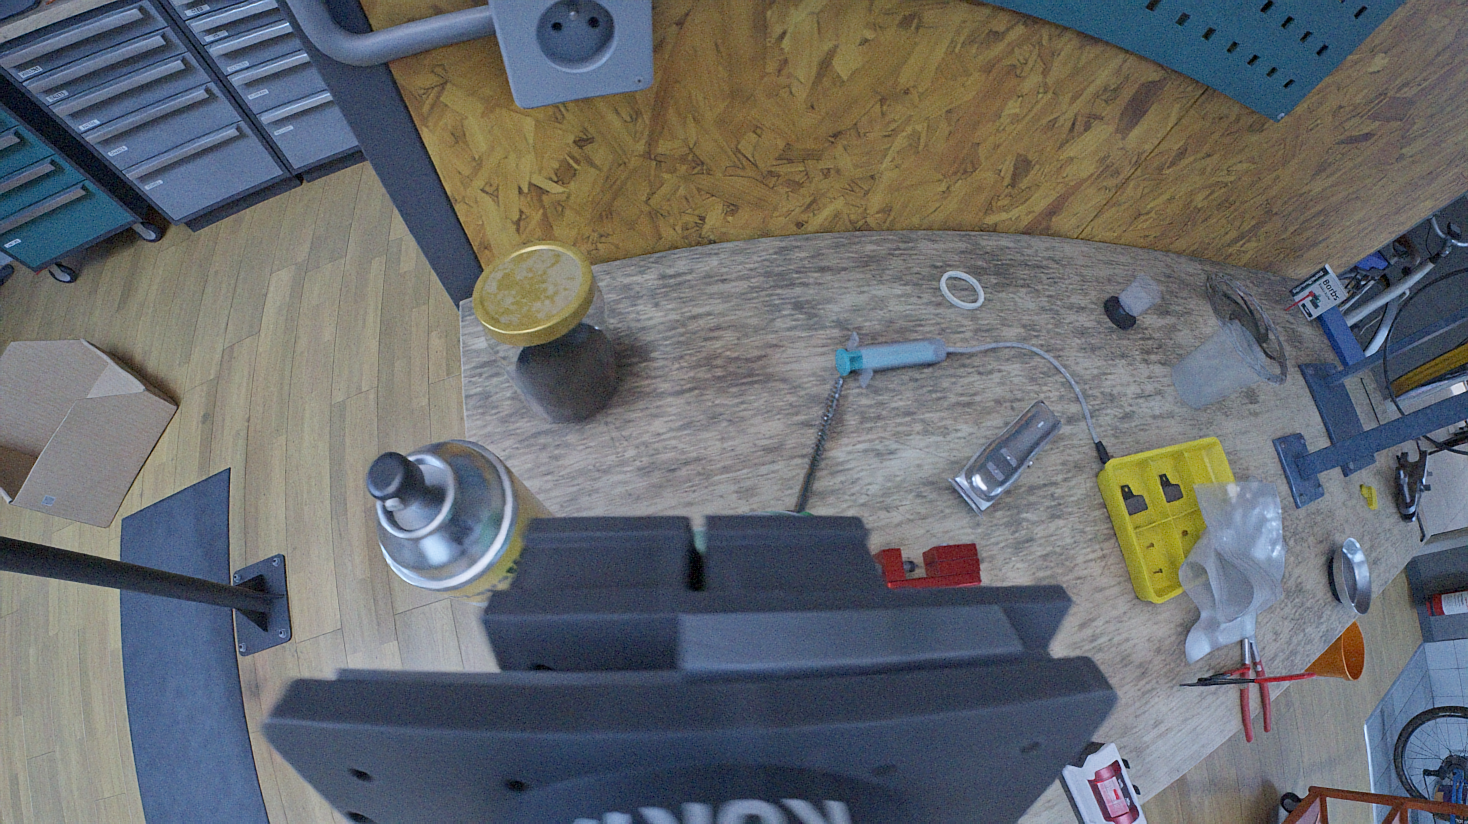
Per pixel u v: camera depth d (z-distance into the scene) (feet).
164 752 2.692
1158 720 1.290
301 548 3.392
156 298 3.267
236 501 3.282
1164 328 1.623
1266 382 1.749
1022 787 0.216
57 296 2.882
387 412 3.757
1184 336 1.647
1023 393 1.390
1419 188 1.257
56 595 2.555
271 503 3.374
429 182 0.769
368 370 3.773
